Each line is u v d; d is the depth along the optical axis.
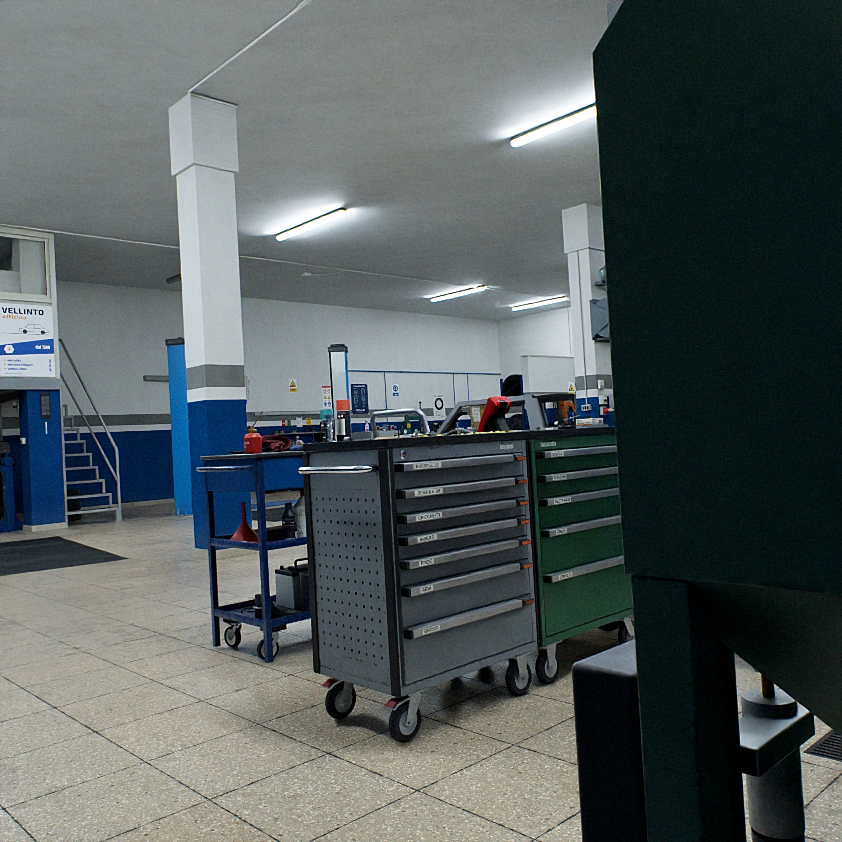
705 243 0.409
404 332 19.473
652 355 0.433
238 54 6.259
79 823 2.052
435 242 12.737
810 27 0.369
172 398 11.885
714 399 0.408
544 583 2.939
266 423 16.633
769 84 0.383
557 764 2.248
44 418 10.761
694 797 0.424
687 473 0.420
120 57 6.253
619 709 0.465
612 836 0.471
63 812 2.121
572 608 3.047
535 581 2.898
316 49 6.302
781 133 0.380
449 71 6.811
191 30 5.912
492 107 7.610
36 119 7.302
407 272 14.902
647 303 0.434
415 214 11.086
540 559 2.931
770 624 0.419
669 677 0.433
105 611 4.844
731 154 0.398
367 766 2.309
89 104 7.054
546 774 2.187
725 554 0.405
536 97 7.440
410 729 2.486
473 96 7.340
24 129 7.507
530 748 2.373
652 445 0.434
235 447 7.070
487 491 2.753
